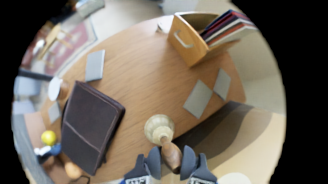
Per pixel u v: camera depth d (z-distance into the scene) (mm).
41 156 116
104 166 243
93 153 187
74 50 838
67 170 182
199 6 292
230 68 213
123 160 240
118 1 727
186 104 216
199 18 124
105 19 792
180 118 229
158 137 171
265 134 65
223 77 208
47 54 793
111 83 218
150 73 216
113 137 230
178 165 73
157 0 705
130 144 234
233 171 75
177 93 222
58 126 228
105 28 820
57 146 206
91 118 179
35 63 782
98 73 205
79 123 179
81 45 834
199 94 214
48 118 224
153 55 211
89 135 183
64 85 190
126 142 234
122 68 214
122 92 221
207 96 214
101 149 186
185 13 105
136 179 53
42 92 888
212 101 225
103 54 201
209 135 171
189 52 169
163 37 204
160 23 195
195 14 108
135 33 202
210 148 142
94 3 524
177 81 219
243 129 116
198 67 215
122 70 215
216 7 193
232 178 68
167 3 567
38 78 192
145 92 221
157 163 71
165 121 207
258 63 215
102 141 184
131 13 793
